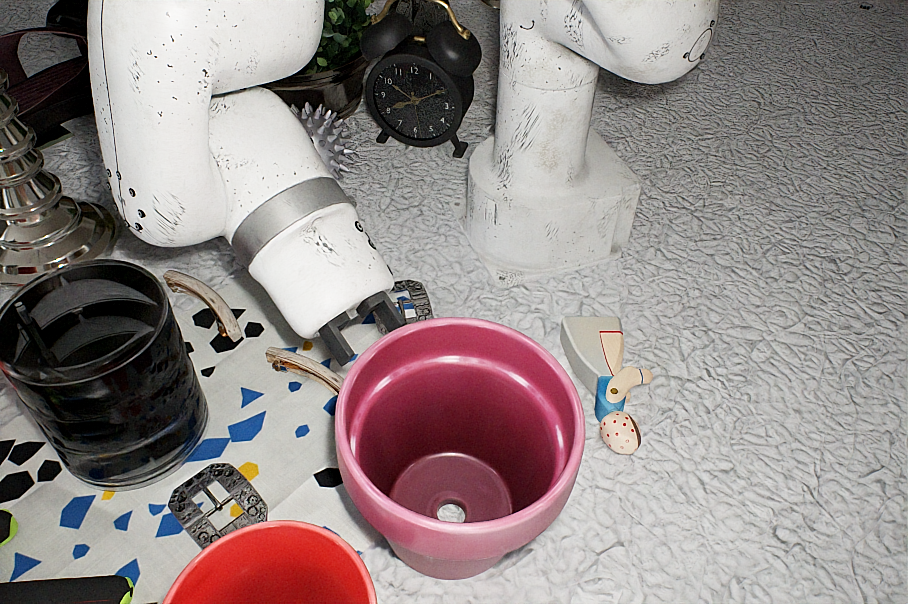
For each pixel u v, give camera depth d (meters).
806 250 0.703
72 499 0.509
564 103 0.576
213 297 0.625
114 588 0.444
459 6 1.070
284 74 0.419
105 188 0.757
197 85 0.369
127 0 0.345
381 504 0.371
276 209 0.430
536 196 0.632
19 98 0.814
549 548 0.490
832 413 0.568
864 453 0.542
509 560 0.484
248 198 0.433
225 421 0.556
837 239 0.715
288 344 0.611
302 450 0.539
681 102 0.891
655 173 0.788
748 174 0.789
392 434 0.485
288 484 0.519
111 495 0.511
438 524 0.364
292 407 0.566
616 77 0.931
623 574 0.477
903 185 0.777
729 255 0.697
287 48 0.399
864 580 0.474
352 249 0.451
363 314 0.468
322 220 0.444
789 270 0.683
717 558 0.485
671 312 0.644
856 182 0.781
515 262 0.668
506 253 0.664
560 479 0.384
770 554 0.487
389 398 0.467
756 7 1.081
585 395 0.579
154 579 0.470
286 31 0.391
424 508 0.494
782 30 1.030
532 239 0.645
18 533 0.491
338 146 0.715
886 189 0.772
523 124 0.594
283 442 0.544
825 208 0.749
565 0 0.495
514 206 0.625
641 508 0.511
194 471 0.526
